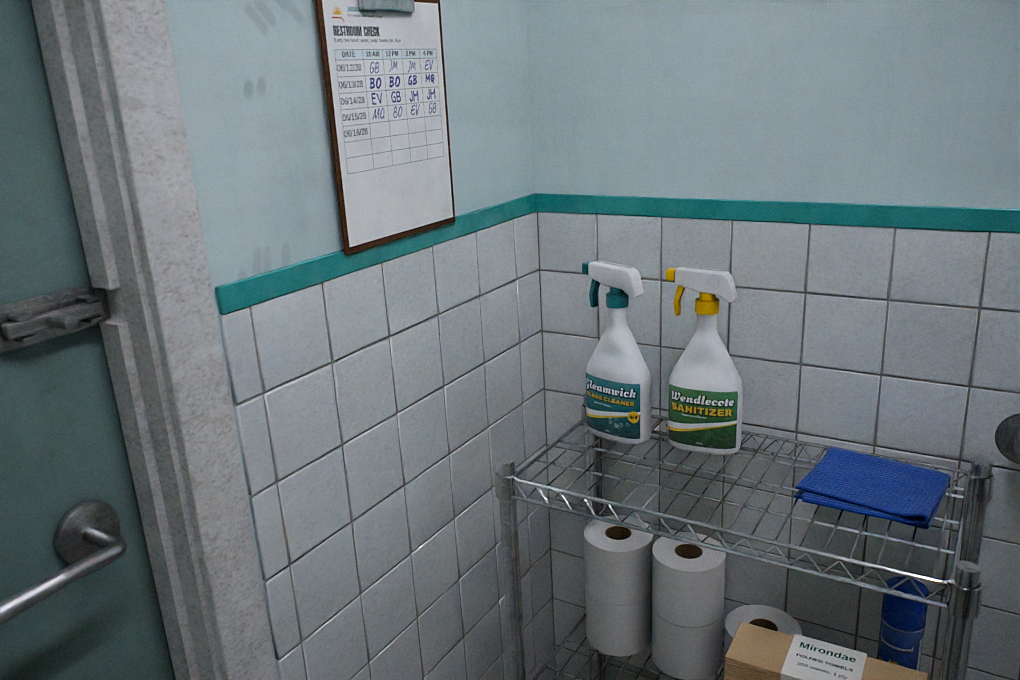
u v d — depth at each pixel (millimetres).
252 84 846
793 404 1232
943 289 1080
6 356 729
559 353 1425
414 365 1131
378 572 1118
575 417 1446
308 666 1019
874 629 1268
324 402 987
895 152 1066
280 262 908
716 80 1157
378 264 1041
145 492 842
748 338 1238
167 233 766
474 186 1213
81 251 776
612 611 1313
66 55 709
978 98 1001
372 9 959
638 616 1319
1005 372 1070
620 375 1207
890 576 1230
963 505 1025
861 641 1285
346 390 1018
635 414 1214
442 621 1272
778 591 1336
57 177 748
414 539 1181
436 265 1147
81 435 798
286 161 897
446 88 1127
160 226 759
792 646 1084
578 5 1230
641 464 1405
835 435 1212
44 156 736
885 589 916
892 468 1099
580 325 1386
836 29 1060
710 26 1140
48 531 781
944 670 907
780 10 1088
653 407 1361
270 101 869
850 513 1234
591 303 1231
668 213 1246
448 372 1204
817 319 1177
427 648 1244
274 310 901
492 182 1253
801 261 1165
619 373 1208
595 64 1243
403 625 1183
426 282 1132
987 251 1042
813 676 1030
